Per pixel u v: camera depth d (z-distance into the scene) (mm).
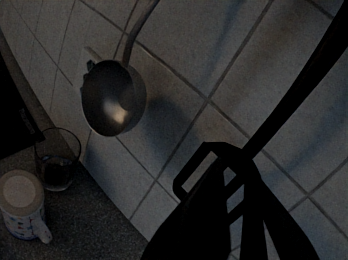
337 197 204
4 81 506
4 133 416
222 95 251
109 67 263
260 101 229
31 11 459
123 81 276
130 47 211
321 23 168
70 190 421
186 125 291
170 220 120
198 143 288
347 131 183
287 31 190
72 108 436
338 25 127
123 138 367
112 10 303
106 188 446
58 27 397
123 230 416
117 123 279
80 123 432
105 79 276
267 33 202
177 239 82
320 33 172
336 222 209
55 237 343
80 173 459
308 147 212
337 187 202
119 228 416
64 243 344
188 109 282
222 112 258
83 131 434
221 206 102
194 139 290
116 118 282
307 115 204
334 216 210
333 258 218
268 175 247
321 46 140
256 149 194
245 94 236
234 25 218
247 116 242
